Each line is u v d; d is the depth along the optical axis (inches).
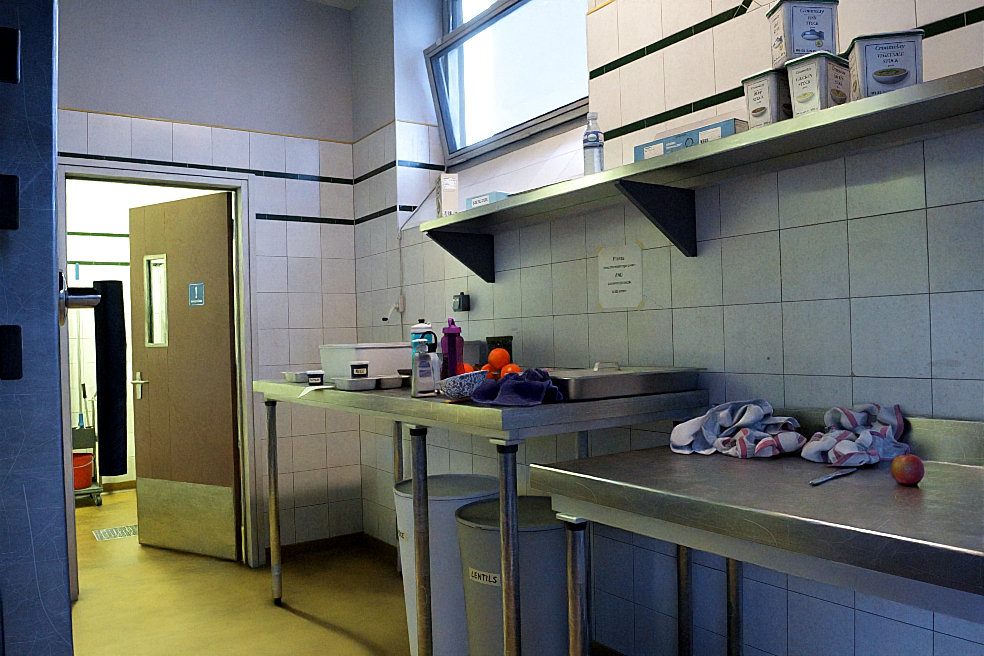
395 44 153.26
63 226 136.08
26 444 27.32
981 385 63.09
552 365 112.22
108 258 236.92
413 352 97.73
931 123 64.17
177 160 148.25
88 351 233.10
